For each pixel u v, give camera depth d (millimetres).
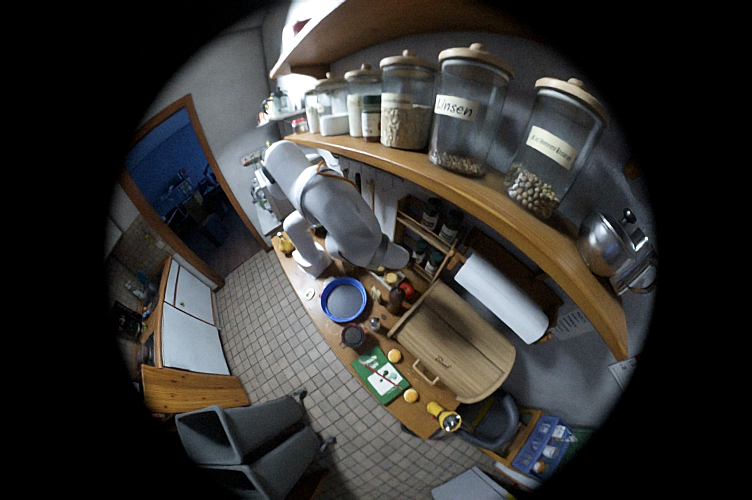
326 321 533
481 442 245
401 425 778
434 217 388
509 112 141
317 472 450
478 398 277
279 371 1003
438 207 365
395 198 525
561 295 217
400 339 446
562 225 135
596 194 88
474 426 502
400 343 473
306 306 564
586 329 158
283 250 671
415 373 429
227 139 712
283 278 1581
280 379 960
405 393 379
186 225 2270
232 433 194
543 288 248
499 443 182
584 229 87
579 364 173
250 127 801
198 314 857
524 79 78
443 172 178
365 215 214
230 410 283
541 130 74
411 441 699
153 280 514
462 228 379
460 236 352
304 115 593
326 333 507
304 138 362
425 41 117
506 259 309
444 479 400
